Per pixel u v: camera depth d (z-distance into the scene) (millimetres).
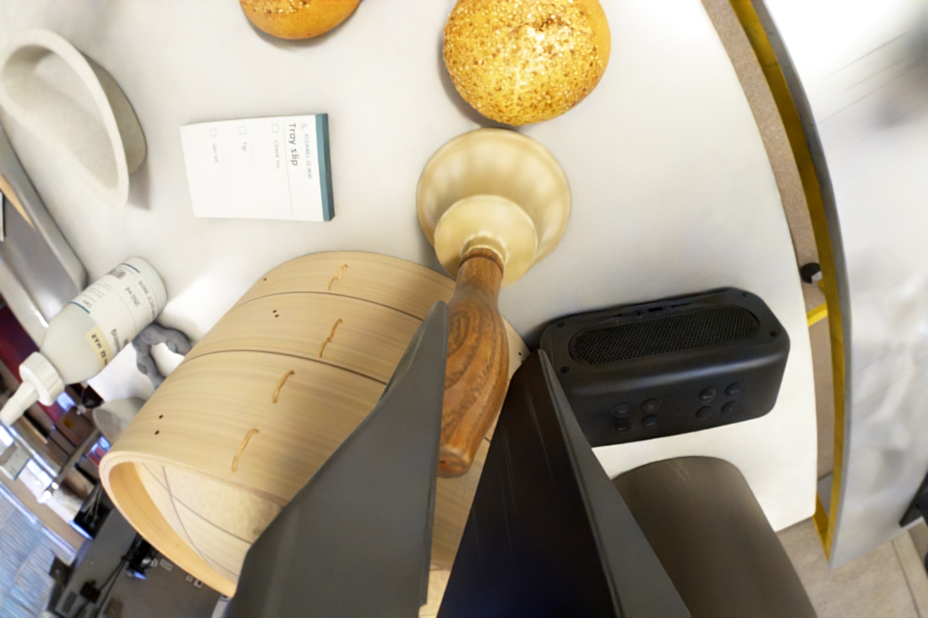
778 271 213
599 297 240
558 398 94
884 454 286
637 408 195
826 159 166
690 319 208
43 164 228
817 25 130
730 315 199
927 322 201
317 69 187
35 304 328
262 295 211
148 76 190
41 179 237
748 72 756
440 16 168
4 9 145
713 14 701
